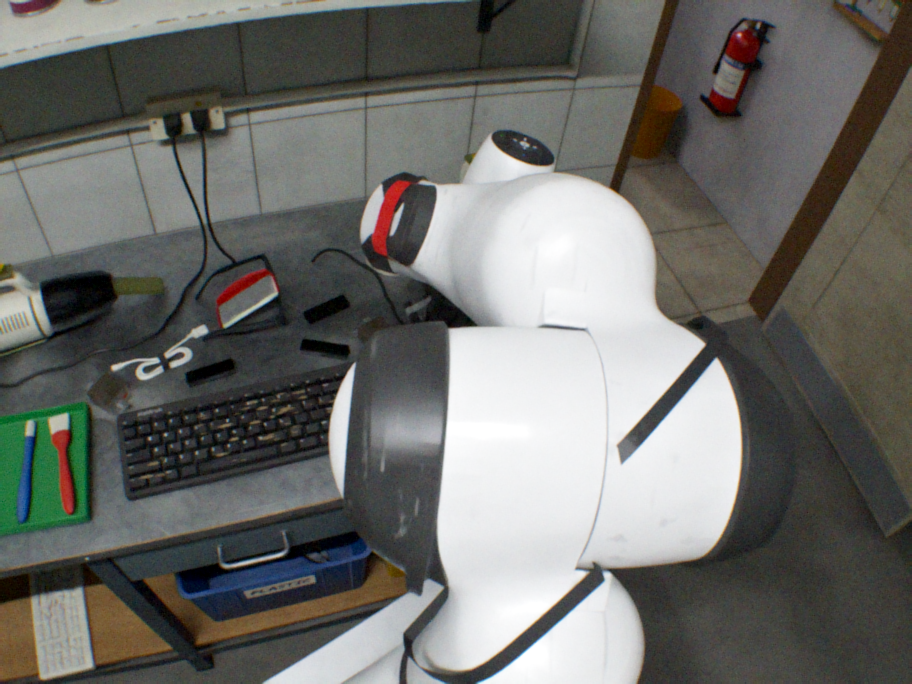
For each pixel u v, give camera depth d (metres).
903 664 1.585
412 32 1.047
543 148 0.680
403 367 0.272
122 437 0.911
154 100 0.969
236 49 0.968
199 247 1.175
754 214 2.477
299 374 1.005
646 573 1.720
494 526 0.269
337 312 1.110
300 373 1.006
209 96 0.989
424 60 1.096
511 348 0.284
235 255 1.171
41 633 1.281
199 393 0.993
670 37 2.682
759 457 0.276
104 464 0.903
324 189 1.245
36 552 0.810
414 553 0.277
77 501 0.861
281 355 1.050
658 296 2.339
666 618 1.648
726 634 1.629
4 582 1.353
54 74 0.881
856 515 1.871
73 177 1.030
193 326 1.067
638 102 1.311
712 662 1.581
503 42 1.114
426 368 0.271
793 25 2.029
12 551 0.805
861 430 1.871
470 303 0.383
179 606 1.390
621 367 0.284
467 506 0.266
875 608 1.688
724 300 2.364
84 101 0.935
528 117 1.264
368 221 0.636
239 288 1.079
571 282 0.320
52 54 0.680
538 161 0.660
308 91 1.054
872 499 1.854
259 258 1.116
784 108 2.185
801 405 2.108
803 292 2.032
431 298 0.848
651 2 1.129
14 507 0.840
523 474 0.262
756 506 0.278
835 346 1.933
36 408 0.943
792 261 2.108
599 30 1.150
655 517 0.272
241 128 1.082
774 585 1.720
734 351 0.315
